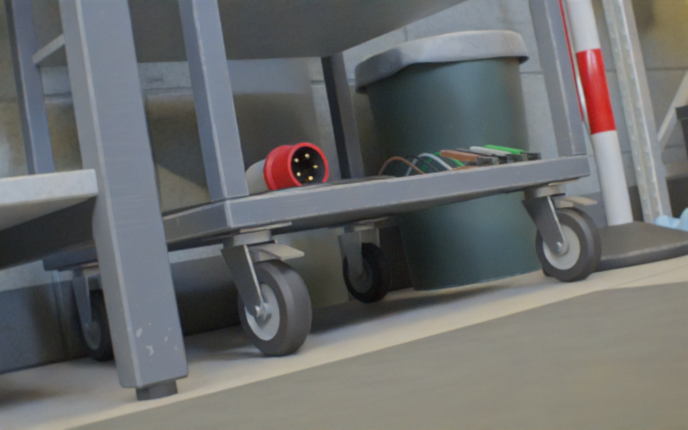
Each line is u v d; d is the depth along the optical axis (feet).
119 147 2.817
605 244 4.839
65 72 5.154
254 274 3.417
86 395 3.201
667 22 8.625
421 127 5.619
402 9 4.827
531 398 1.757
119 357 2.830
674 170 7.455
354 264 5.506
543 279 4.945
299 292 3.345
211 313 5.496
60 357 4.934
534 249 5.734
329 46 5.423
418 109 5.616
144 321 2.793
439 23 6.875
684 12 8.824
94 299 4.460
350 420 1.864
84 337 4.663
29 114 4.545
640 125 7.253
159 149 5.436
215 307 5.516
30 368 4.831
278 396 2.355
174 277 5.387
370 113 6.385
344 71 5.723
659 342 2.117
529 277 5.294
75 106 2.870
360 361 2.775
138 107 2.870
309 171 4.197
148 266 2.824
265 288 3.436
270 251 3.363
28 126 4.541
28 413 2.945
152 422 2.265
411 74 5.613
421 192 3.852
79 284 4.518
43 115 4.587
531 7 4.538
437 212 5.628
